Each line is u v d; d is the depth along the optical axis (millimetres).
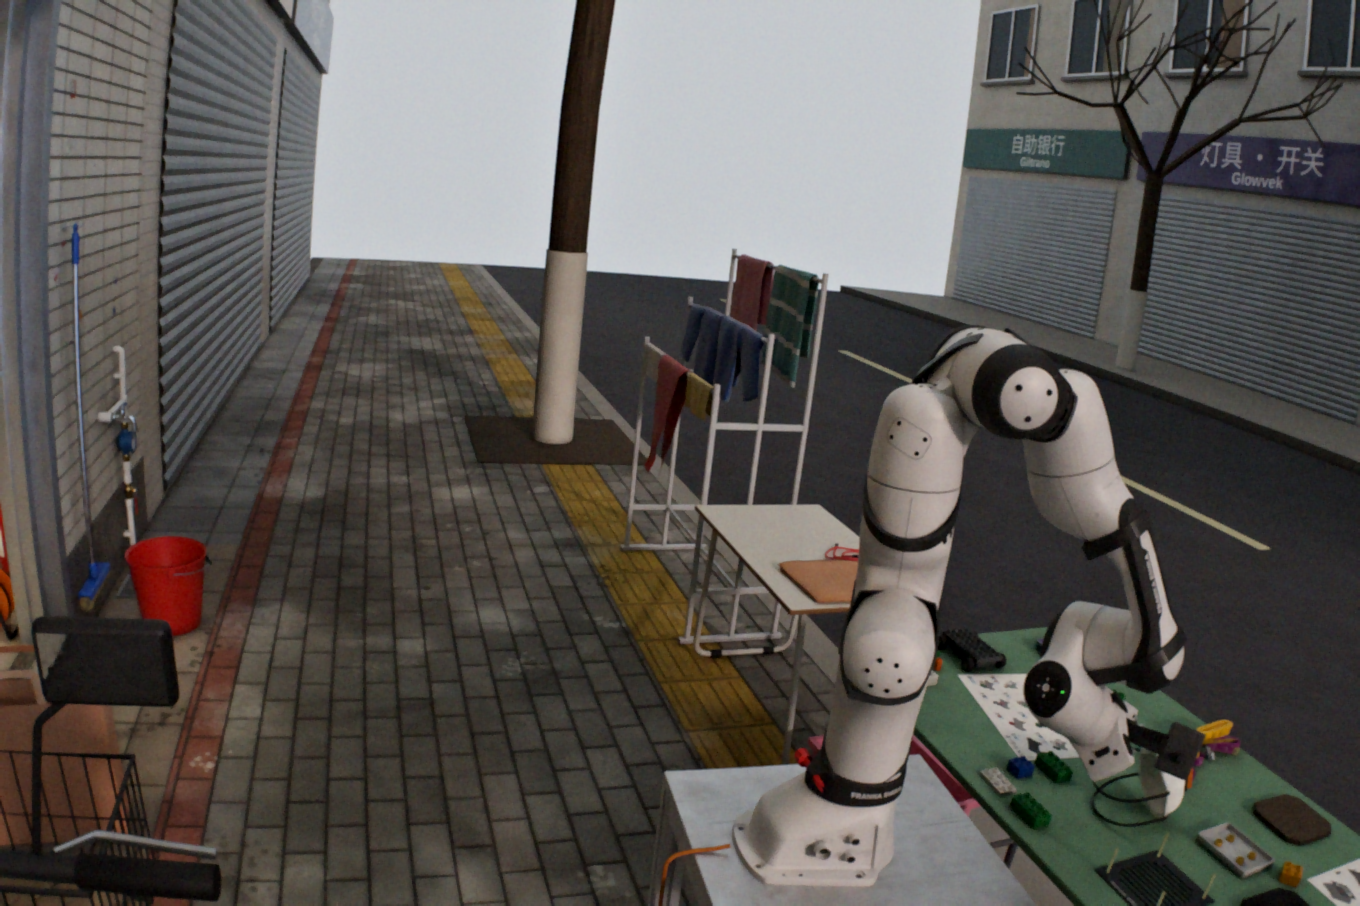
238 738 2429
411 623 3258
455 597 3508
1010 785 1379
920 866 1179
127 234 3218
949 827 1268
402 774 2413
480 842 2187
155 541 2998
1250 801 1353
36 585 2559
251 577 3421
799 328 3260
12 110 2162
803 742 2804
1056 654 1121
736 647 3380
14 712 1751
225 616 3093
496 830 2244
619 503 4779
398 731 2605
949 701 1649
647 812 2395
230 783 2231
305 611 3229
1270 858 1186
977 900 1113
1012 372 953
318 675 2827
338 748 2472
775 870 1142
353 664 2930
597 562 4009
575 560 3994
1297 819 1282
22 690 1858
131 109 3071
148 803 2078
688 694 3027
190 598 2899
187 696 2576
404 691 2817
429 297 11338
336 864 2019
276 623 3108
